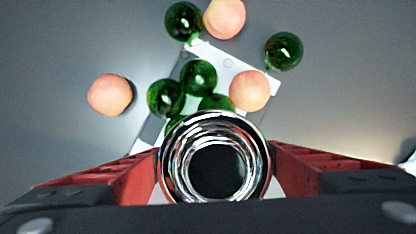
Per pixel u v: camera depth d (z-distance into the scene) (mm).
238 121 142
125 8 557
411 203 53
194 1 562
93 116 561
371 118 585
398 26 581
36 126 557
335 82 579
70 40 554
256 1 567
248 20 568
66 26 553
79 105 559
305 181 89
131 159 119
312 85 577
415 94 587
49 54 554
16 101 554
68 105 558
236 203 56
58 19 552
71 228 51
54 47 554
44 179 561
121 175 89
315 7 573
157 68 563
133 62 561
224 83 567
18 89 553
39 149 559
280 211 52
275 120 577
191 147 150
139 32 560
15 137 556
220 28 497
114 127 563
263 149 136
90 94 486
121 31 558
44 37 552
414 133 590
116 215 54
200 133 148
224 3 483
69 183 92
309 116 579
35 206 68
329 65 578
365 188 65
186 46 561
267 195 581
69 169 562
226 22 488
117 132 564
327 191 72
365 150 586
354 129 584
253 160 139
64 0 552
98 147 563
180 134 143
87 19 555
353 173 73
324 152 107
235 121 142
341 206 52
